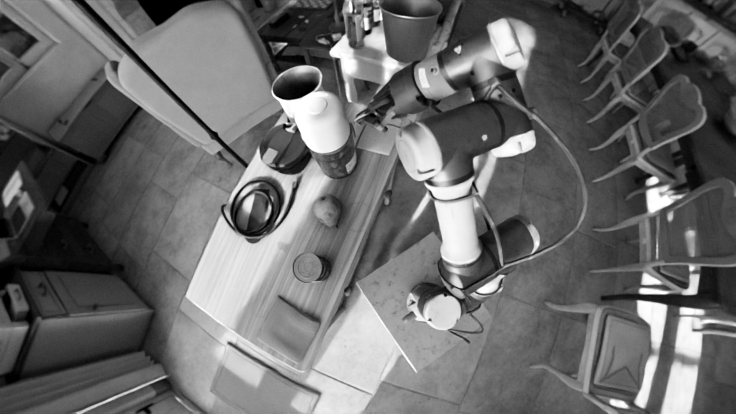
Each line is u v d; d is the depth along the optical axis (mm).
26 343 457
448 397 1030
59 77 1198
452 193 243
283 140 563
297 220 600
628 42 1999
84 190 1565
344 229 589
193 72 793
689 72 967
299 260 468
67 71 1243
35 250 688
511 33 183
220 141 796
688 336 959
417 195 1443
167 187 1524
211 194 1486
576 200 1402
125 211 1463
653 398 853
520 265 1271
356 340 1166
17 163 1063
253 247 577
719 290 478
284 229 592
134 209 1468
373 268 1302
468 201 253
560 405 942
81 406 505
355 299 1245
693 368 869
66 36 1117
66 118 1270
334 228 591
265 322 505
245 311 519
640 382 588
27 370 453
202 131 1120
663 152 997
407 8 689
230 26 734
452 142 211
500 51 198
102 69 1493
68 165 1519
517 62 201
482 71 221
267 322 505
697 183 706
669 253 692
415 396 1043
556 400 957
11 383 374
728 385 761
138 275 1278
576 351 1052
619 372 619
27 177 777
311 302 529
